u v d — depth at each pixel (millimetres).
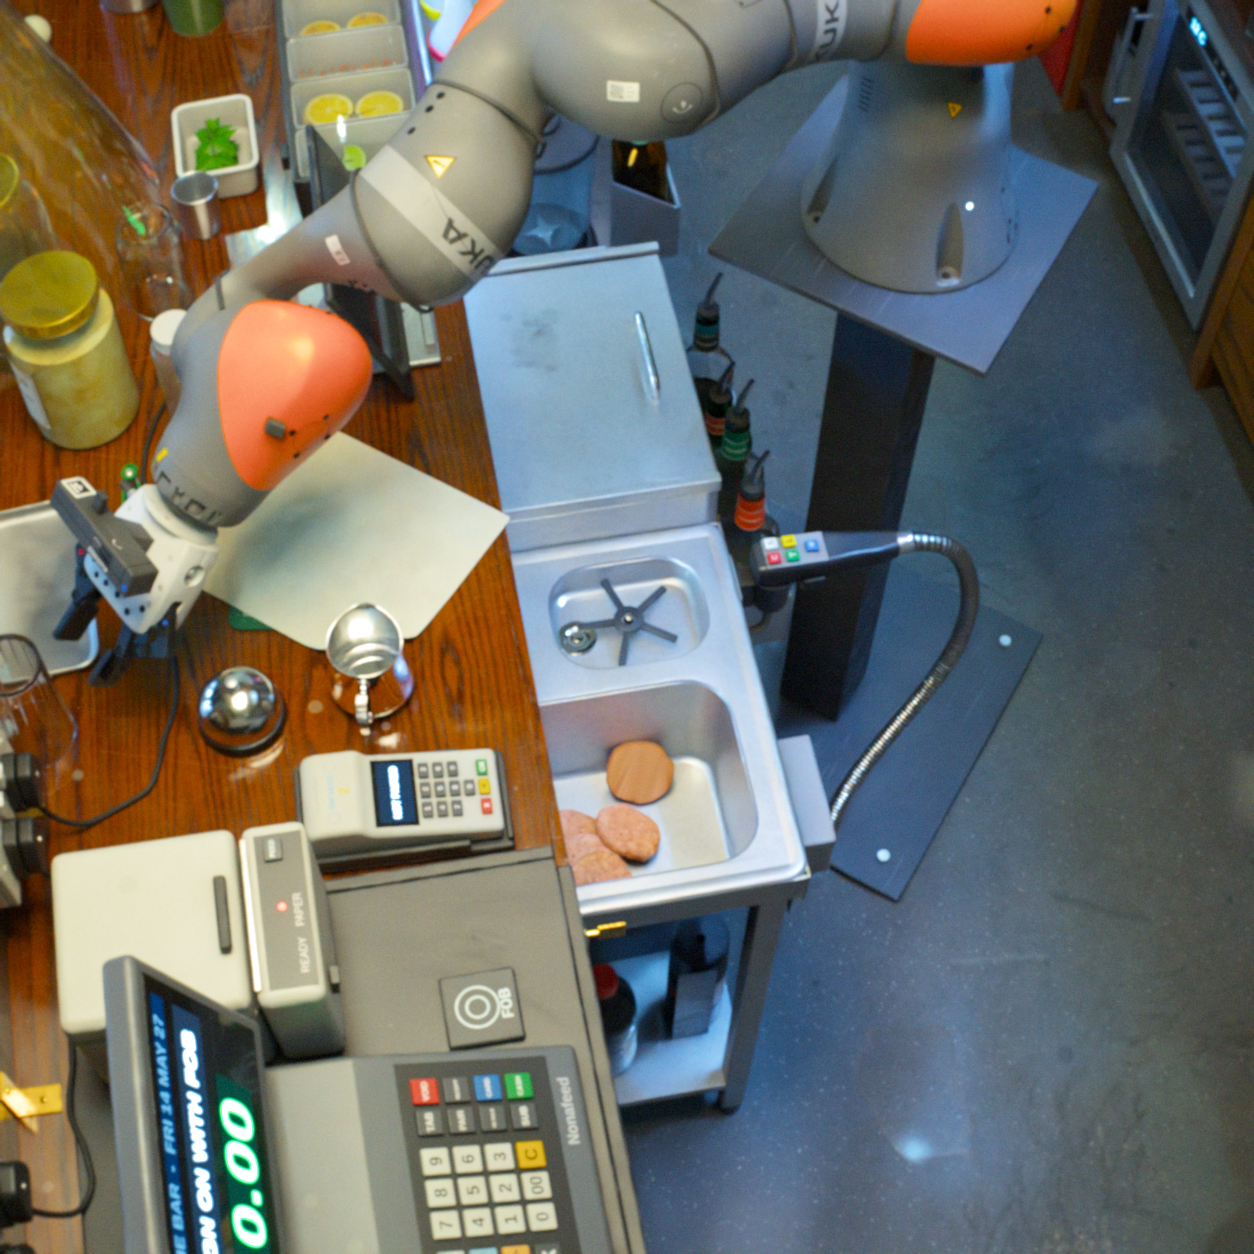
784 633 2346
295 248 1524
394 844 1596
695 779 2092
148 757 1671
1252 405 2998
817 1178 2490
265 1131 1237
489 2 1505
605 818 2025
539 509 2010
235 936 1320
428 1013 1431
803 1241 2443
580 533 2063
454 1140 1322
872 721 2854
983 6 1604
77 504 1518
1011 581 3006
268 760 1670
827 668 2743
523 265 2192
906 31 1609
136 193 2048
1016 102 3612
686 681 1984
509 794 1654
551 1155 1338
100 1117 1380
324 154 1861
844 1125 2530
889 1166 2498
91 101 2133
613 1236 1338
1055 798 2799
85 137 2099
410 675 1678
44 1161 1469
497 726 1690
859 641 2695
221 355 1485
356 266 1497
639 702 2000
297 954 1316
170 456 1523
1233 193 2902
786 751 2017
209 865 1348
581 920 1488
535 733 1687
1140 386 3226
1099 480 3115
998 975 2648
